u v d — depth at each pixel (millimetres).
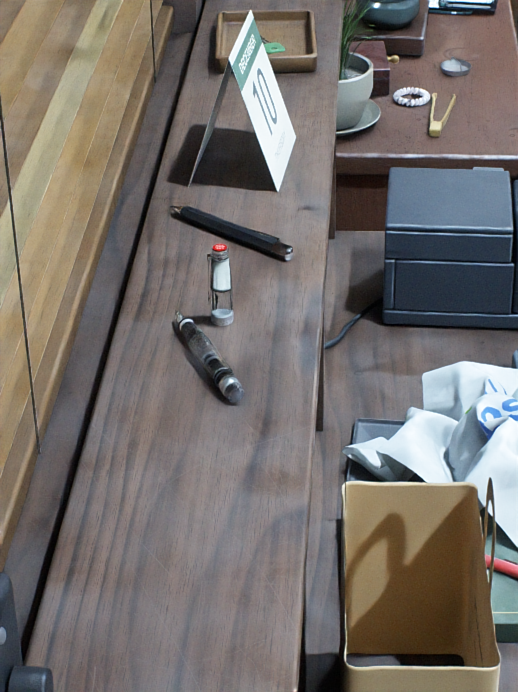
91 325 1215
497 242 1689
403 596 1291
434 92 2401
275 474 1011
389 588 1287
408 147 2240
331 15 1691
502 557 1392
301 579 926
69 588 922
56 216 1115
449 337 1740
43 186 1053
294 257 1248
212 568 935
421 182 1774
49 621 898
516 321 1739
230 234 1270
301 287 1209
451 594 1290
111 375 1110
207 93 1521
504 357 1704
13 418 986
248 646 879
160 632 889
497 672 1061
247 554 945
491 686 1066
